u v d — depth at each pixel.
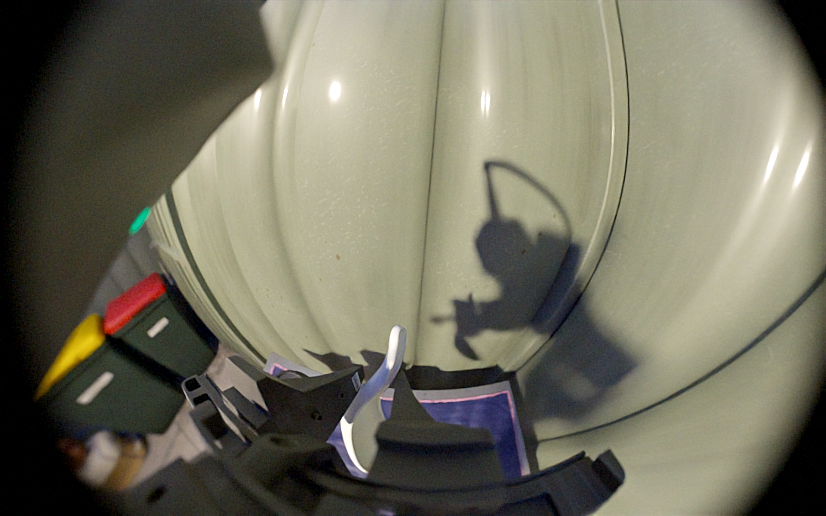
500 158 0.134
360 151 0.127
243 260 0.177
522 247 0.167
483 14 0.065
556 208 0.148
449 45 0.094
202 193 0.118
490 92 0.116
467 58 0.102
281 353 0.335
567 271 0.174
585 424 0.062
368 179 0.138
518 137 0.121
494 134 0.131
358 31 0.068
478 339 0.239
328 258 0.171
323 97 0.101
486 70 0.107
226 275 0.198
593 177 0.125
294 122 0.124
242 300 0.228
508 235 0.161
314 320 0.258
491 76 0.107
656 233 0.056
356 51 0.081
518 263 0.176
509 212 0.151
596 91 0.076
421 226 0.174
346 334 0.235
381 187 0.141
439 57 0.102
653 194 0.056
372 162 0.132
